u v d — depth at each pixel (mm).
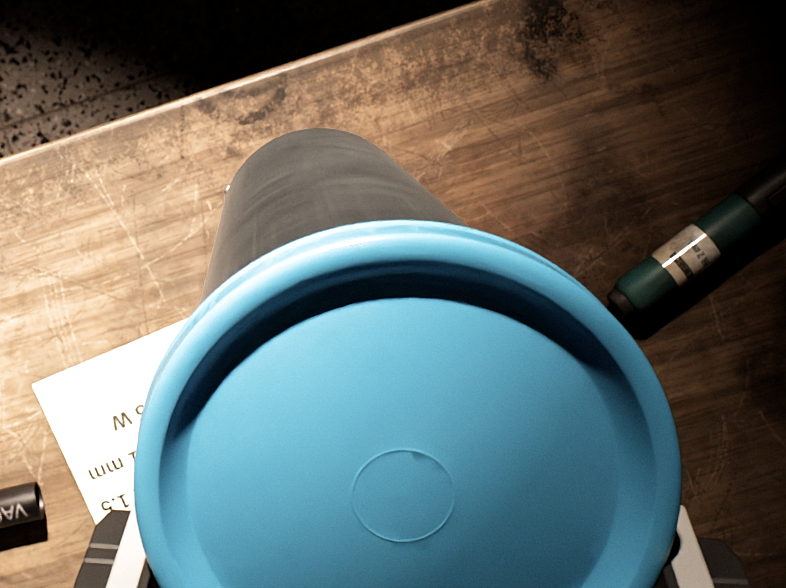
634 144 604
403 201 230
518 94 610
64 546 649
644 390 175
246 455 187
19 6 1523
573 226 610
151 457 187
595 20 604
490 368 179
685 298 605
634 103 603
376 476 183
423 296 180
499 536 182
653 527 178
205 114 629
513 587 185
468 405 180
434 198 259
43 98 1525
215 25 1496
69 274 641
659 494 177
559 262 612
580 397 179
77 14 1515
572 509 182
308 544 187
